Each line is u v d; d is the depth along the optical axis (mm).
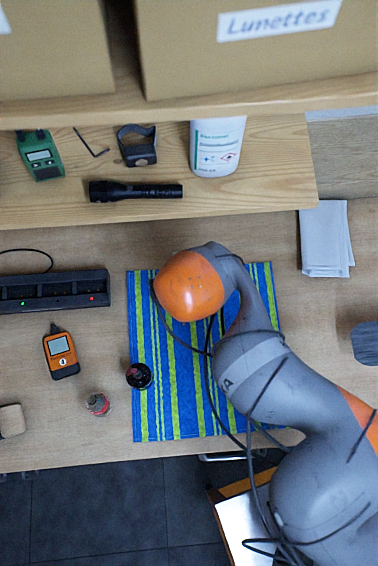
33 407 1378
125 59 684
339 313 1457
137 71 679
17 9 540
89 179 1058
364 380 1405
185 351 1419
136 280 1476
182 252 996
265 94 671
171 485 2172
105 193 1006
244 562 1437
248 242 1516
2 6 535
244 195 1051
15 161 1067
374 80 678
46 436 1357
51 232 1520
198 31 570
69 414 1373
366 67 670
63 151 1075
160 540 2115
